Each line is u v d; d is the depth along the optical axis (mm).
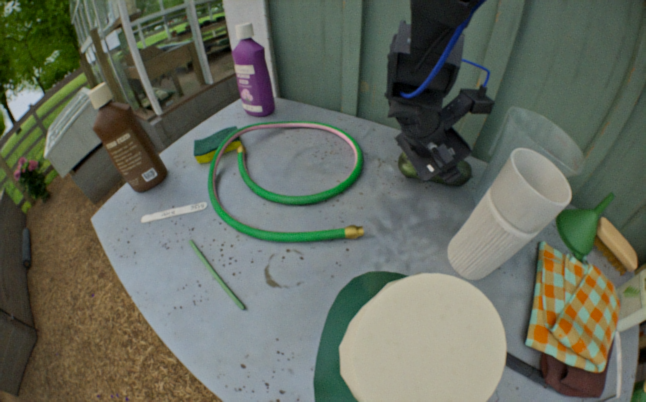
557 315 200
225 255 307
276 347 228
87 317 805
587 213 267
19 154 2828
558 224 323
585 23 154
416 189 392
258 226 342
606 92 198
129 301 953
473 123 418
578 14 153
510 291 258
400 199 377
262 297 269
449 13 91
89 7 874
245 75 472
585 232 264
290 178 410
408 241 324
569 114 283
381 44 419
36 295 726
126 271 273
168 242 316
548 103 303
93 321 802
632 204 246
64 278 929
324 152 458
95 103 233
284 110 580
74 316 772
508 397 159
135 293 252
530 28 236
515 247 202
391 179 408
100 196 1476
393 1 338
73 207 1407
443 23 103
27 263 841
